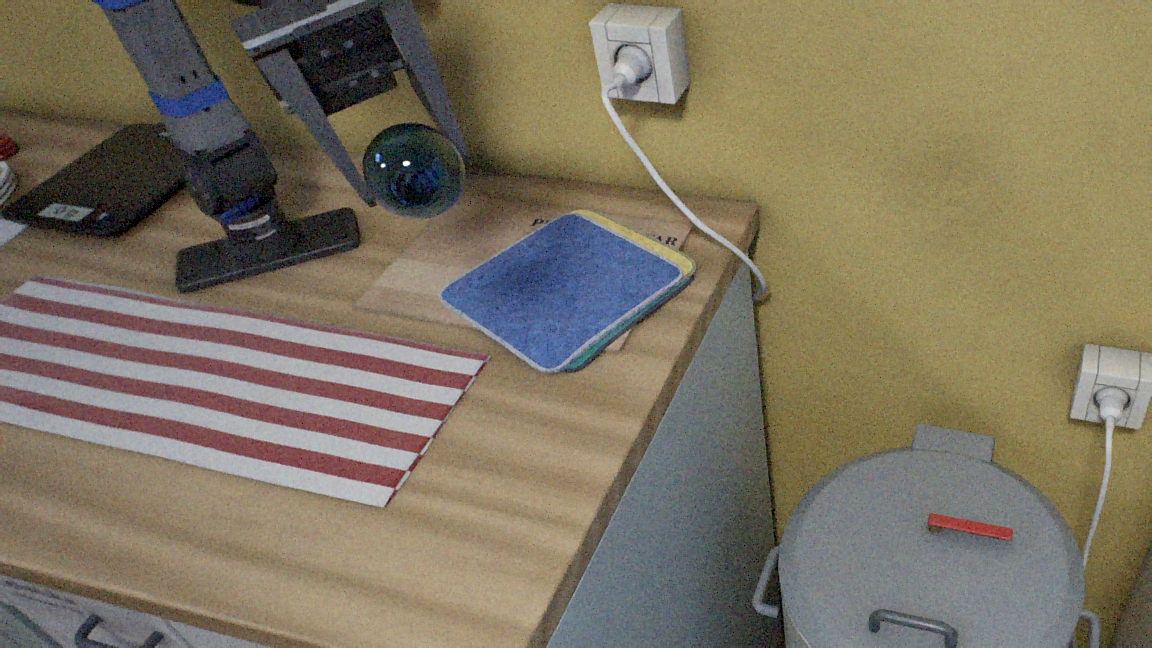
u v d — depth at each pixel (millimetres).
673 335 911
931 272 1071
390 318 949
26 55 1229
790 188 1042
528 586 715
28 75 1255
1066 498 1280
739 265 1036
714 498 1094
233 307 973
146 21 824
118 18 816
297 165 1168
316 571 734
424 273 993
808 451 1362
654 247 1001
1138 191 929
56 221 1071
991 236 1014
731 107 990
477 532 754
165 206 1116
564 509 766
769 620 1528
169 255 1044
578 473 793
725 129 1011
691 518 1019
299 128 1186
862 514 1081
